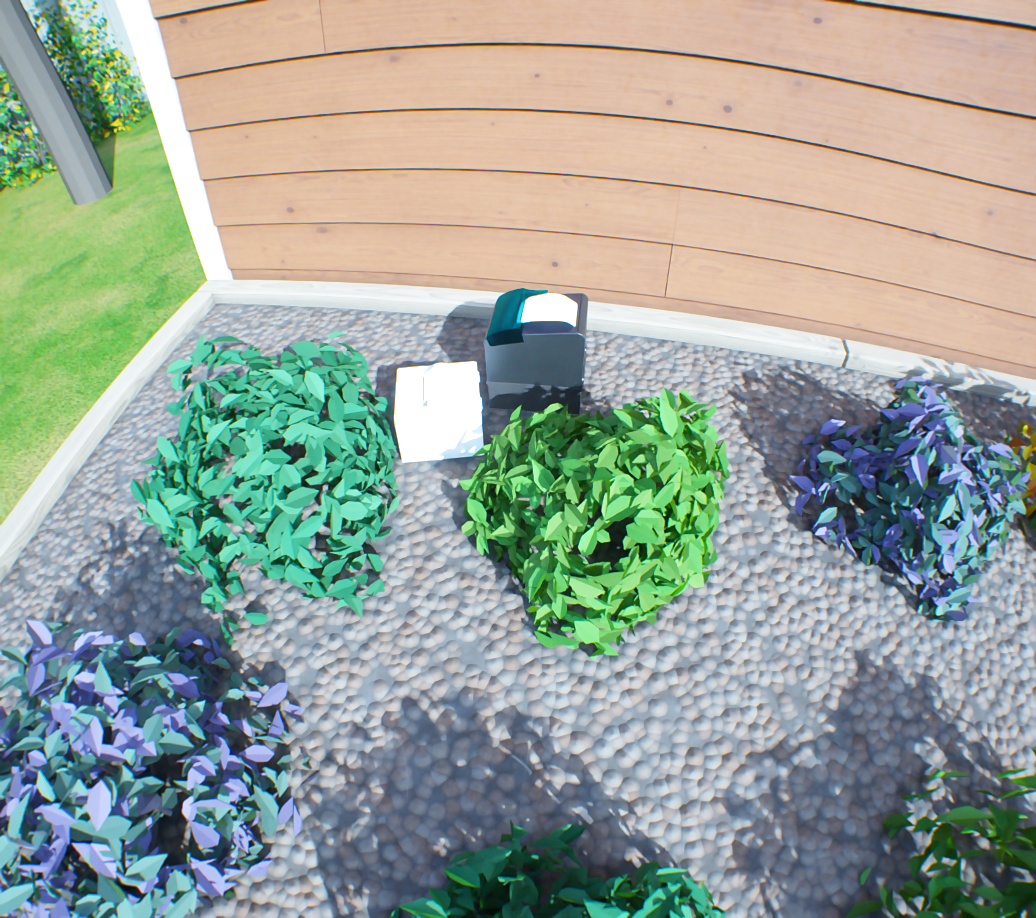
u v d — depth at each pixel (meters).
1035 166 0.952
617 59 1.050
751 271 1.348
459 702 0.857
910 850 0.651
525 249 1.442
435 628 0.941
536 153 1.244
